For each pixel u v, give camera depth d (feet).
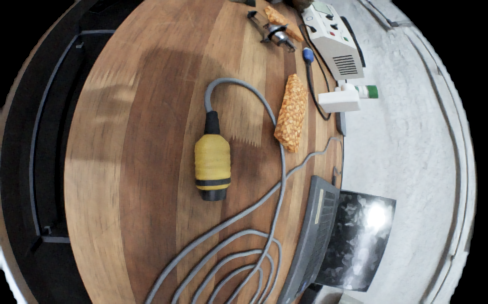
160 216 0.326
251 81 0.446
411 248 0.769
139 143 0.273
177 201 0.350
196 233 0.395
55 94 0.933
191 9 0.234
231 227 0.476
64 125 1.323
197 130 0.357
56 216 1.393
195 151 0.327
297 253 0.843
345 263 1.146
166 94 0.287
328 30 0.629
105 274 0.234
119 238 0.263
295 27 0.565
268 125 0.528
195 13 0.249
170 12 0.202
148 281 0.311
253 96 0.461
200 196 0.390
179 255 0.355
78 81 1.237
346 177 1.761
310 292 1.331
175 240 0.357
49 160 1.210
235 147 0.442
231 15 0.328
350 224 1.176
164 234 0.336
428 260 0.451
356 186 1.621
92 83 0.166
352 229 1.158
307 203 0.847
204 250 0.419
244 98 0.438
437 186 0.501
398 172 1.064
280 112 0.533
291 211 0.729
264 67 0.479
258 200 0.543
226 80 0.363
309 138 0.784
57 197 1.414
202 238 0.393
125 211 0.270
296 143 0.566
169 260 0.349
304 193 0.809
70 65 0.908
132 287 0.280
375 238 1.002
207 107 0.320
